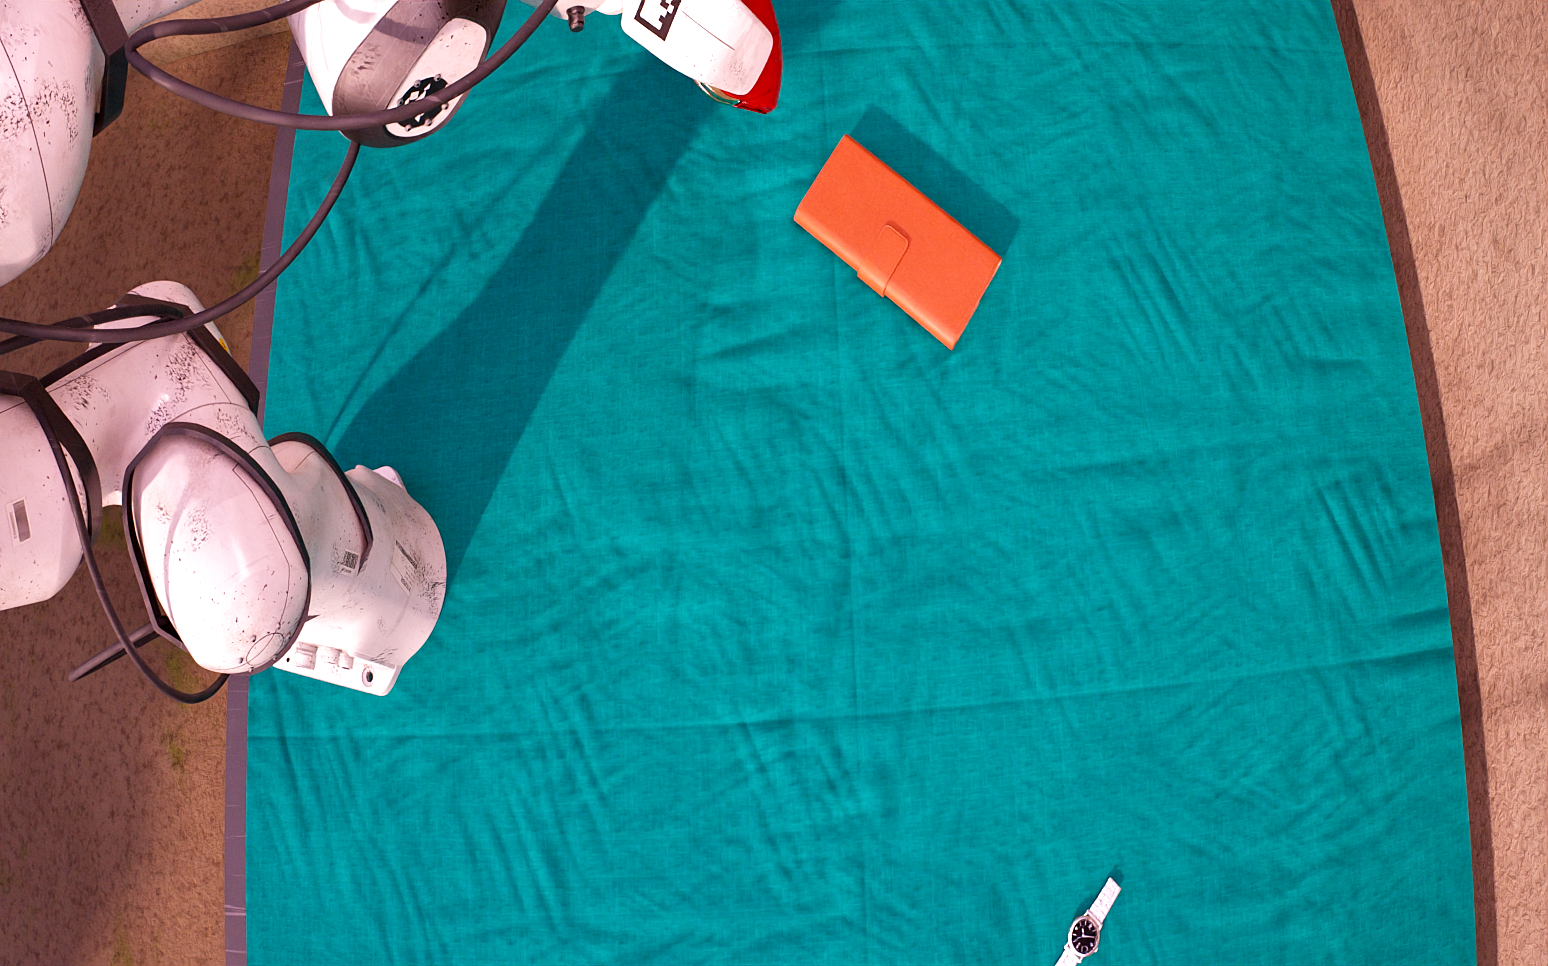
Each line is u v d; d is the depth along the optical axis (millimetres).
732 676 910
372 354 994
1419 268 1009
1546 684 798
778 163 1009
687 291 986
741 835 882
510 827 893
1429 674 869
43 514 476
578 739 906
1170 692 884
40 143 339
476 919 878
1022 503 927
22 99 326
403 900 884
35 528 473
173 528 556
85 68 369
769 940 862
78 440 501
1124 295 962
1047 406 944
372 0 436
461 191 1025
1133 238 973
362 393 986
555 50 1054
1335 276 955
